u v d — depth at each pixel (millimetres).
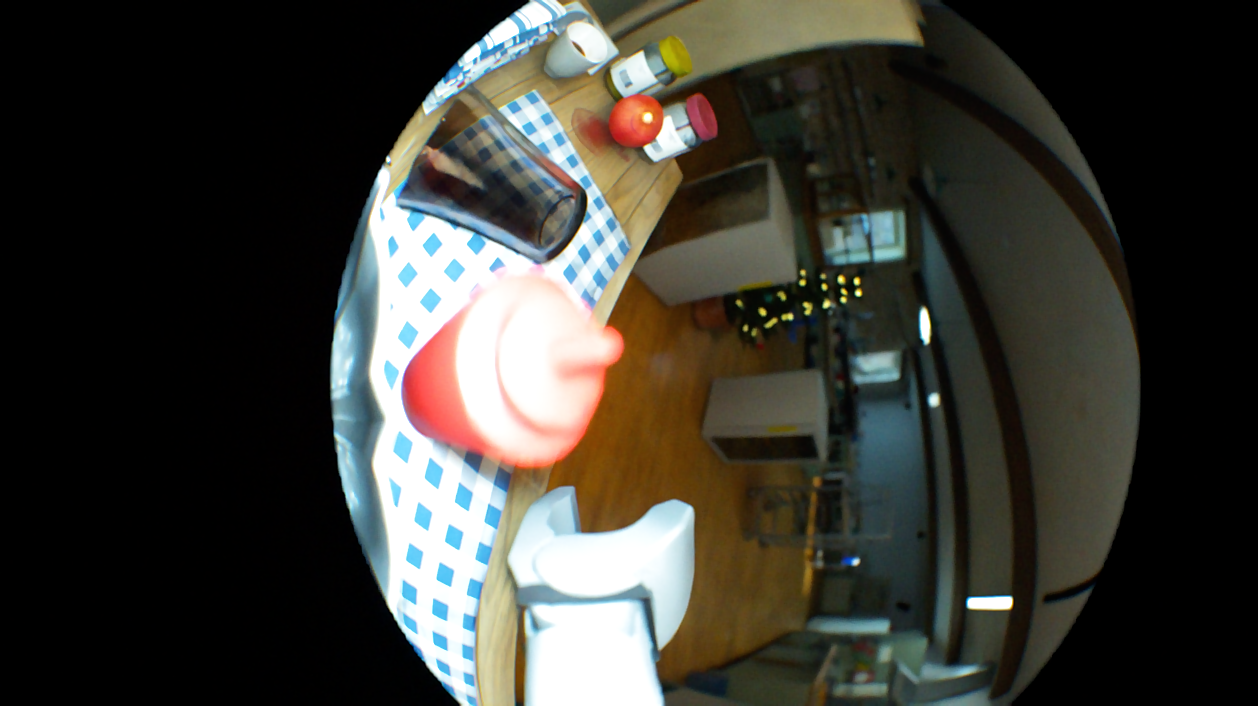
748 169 1511
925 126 3469
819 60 3554
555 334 80
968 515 3890
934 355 5539
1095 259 817
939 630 4211
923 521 7574
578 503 1248
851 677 2962
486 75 127
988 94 1353
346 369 63
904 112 3921
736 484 2893
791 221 1783
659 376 1927
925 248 5712
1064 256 1239
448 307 158
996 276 2640
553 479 1141
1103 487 798
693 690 1426
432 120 92
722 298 2221
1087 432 1129
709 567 2275
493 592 162
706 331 2560
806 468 5518
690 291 1872
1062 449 1495
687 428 2185
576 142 269
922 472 8145
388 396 64
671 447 1985
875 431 10447
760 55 1098
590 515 1302
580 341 74
